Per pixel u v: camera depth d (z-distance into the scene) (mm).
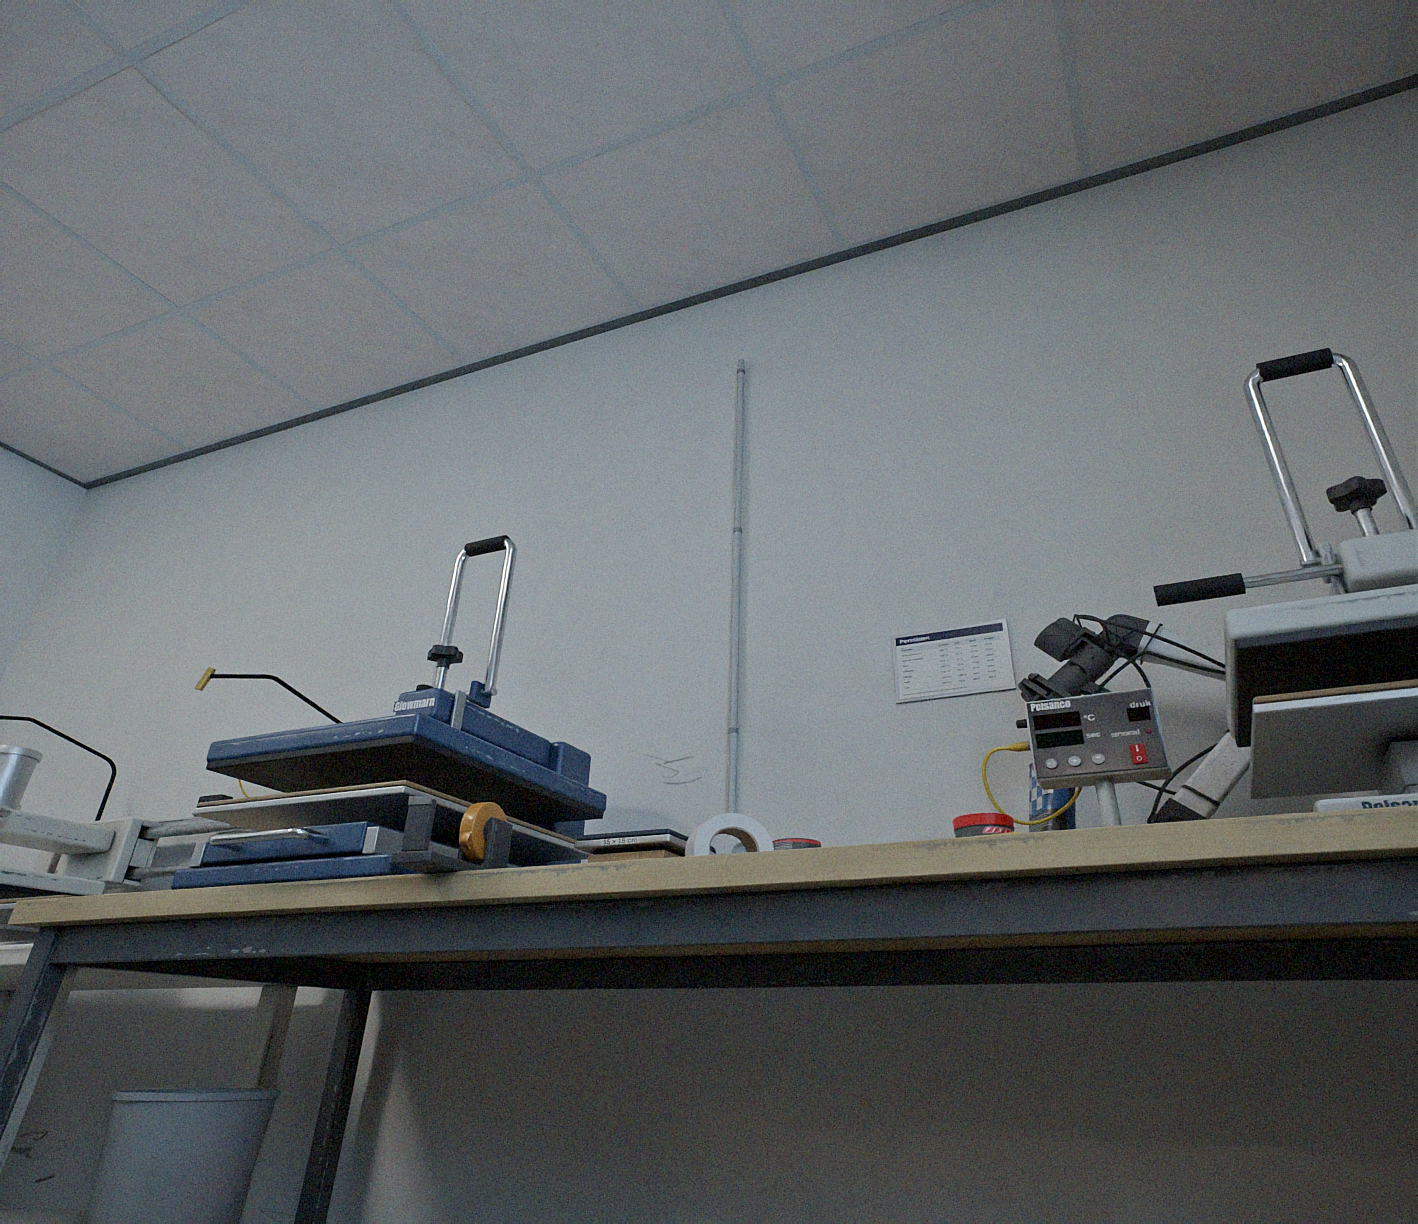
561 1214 1689
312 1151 1846
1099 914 914
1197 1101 1402
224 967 1735
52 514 3564
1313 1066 1369
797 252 2555
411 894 1205
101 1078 2261
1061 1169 1429
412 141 2261
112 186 2397
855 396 2332
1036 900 943
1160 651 1556
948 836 1735
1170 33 1996
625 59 2065
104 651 3120
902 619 1986
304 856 1326
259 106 2185
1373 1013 1370
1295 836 846
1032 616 1873
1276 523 1765
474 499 2726
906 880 987
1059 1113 1463
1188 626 1740
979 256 2390
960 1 1941
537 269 2626
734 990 1756
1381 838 820
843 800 1849
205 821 2420
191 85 2143
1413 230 1940
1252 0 1936
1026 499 2003
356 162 2317
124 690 2972
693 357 2639
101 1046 2309
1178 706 1680
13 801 2220
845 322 2468
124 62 2098
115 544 3419
